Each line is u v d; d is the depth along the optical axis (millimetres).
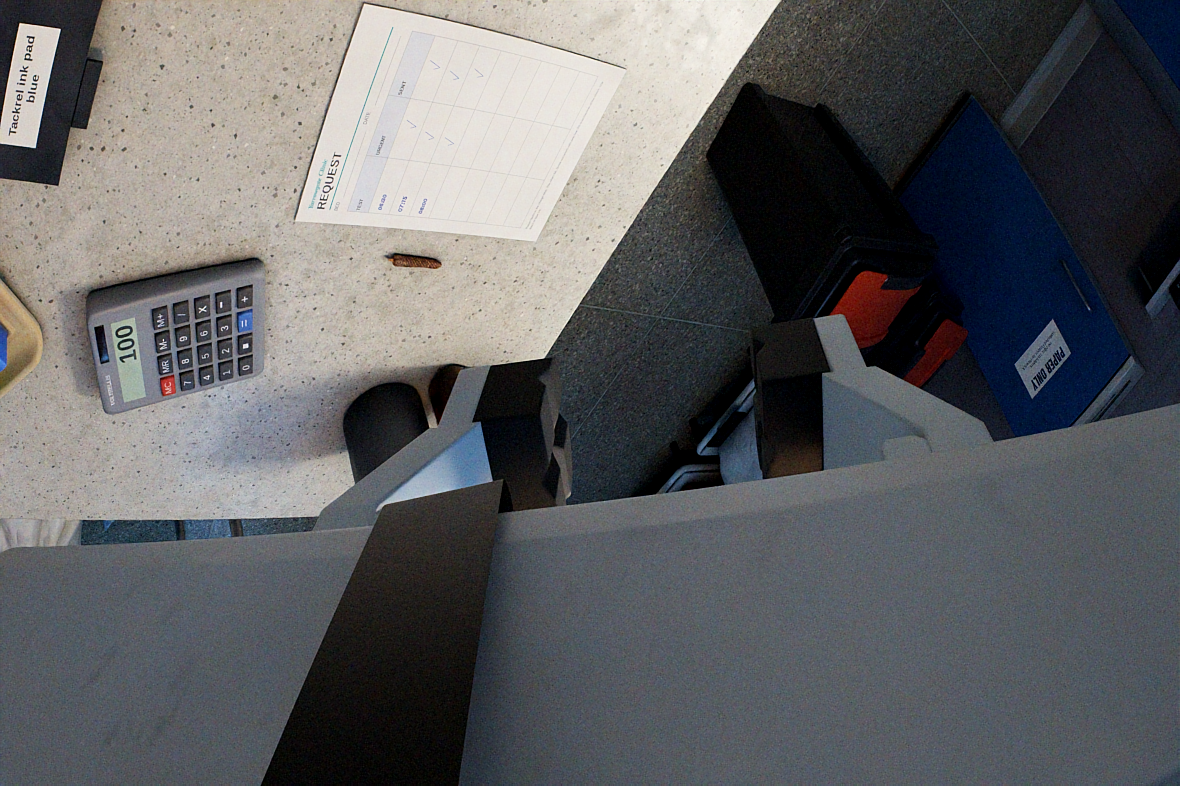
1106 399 1779
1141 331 1953
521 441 108
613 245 706
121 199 439
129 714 58
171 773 52
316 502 788
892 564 57
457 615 55
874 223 1627
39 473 559
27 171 364
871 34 1791
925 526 59
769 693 51
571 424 2530
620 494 3066
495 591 64
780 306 1658
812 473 69
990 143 2032
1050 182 2213
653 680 54
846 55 1817
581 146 601
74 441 559
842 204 1599
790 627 55
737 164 1786
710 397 2815
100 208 433
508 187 600
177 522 1524
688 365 2585
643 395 2597
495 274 667
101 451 585
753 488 69
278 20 414
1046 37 2076
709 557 62
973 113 2072
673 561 63
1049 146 2206
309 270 569
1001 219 2017
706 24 561
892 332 1975
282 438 692
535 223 641
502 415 107
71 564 78
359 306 621
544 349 774
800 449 104
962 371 2505
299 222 533
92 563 78
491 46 499
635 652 56
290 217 525
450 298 663
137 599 71
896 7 1748
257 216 510
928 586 54
